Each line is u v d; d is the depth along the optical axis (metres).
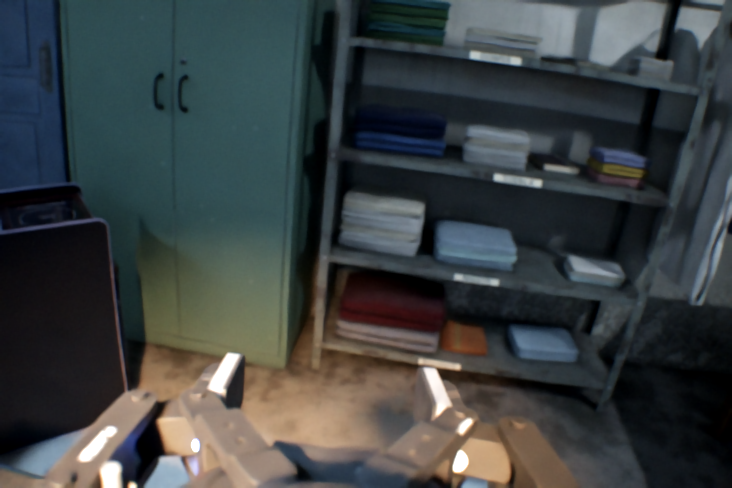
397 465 0.122
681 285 1.777
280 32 1.579
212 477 0.123
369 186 2.069
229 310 1.980
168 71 1.675
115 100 1.739
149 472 0.152
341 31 1.590
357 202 1.887
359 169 2.179
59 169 2.232
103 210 1.906
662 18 1.783
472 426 0.160
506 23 1.883
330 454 0.139
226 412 0.145
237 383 0.194
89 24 1.651
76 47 1.688
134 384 1.851
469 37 1.634
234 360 0.198
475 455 0.161
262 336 2.001
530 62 1.542
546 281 1.839
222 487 0.119
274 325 1.974
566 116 1.973
